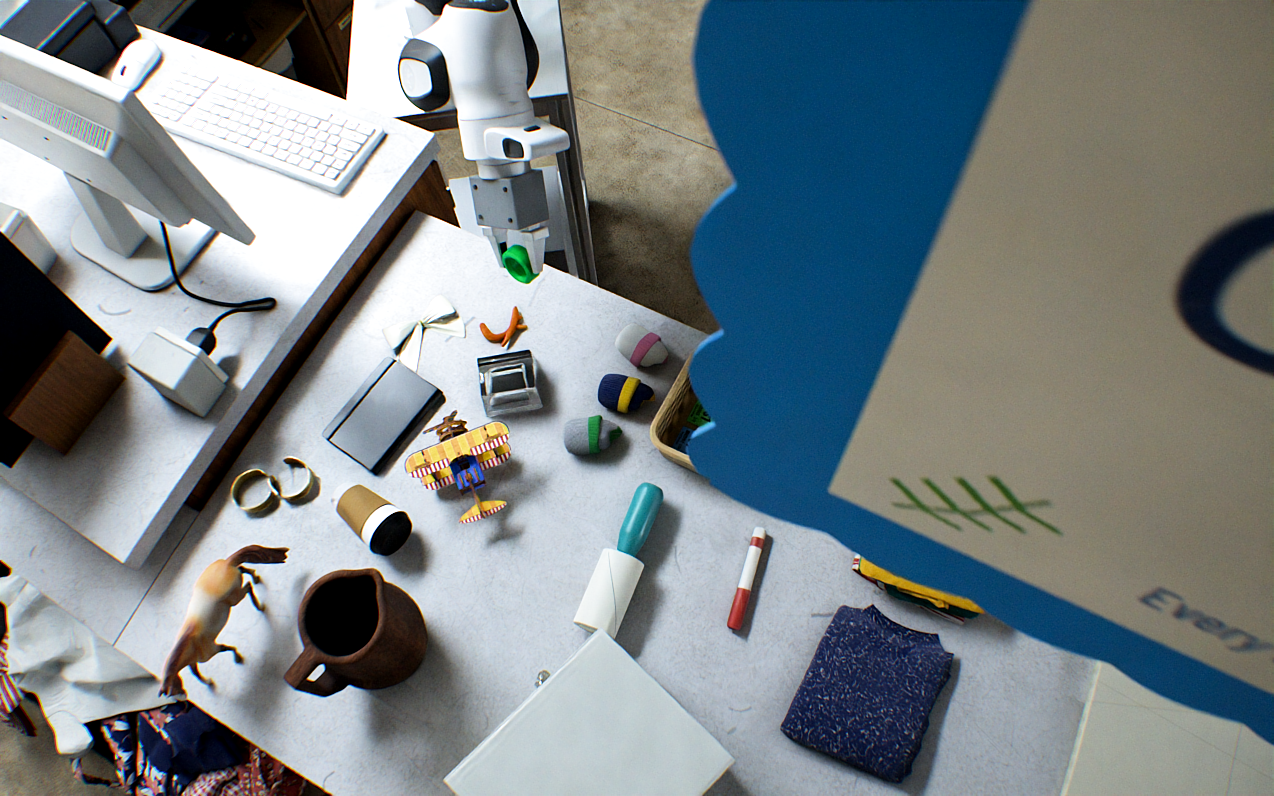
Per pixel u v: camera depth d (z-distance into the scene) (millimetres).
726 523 1208
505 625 1157
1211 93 100
